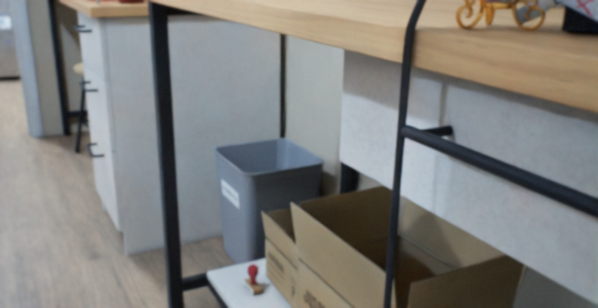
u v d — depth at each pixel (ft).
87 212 7.334
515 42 1.245
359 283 3.170
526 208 1.365
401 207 4.981
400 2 2.472
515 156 1.372
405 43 1.480
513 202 1.398
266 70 6.411
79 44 10.299
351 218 4.011
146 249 6.371
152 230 6.338
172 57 5.880
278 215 4.839
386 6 2.228
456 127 1.537
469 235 3.702
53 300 5.437
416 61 1.492
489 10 1.576
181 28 5.835
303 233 3.676
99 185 6.992
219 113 6.300
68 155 9.443
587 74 1.067
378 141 1.867
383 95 1.808
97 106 6.258
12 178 8.421
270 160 6.456
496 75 1.261
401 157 1.577
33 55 10.006
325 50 5.746
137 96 5.830
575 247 1.259
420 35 1.464
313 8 2.074
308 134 6.314
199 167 6.378
